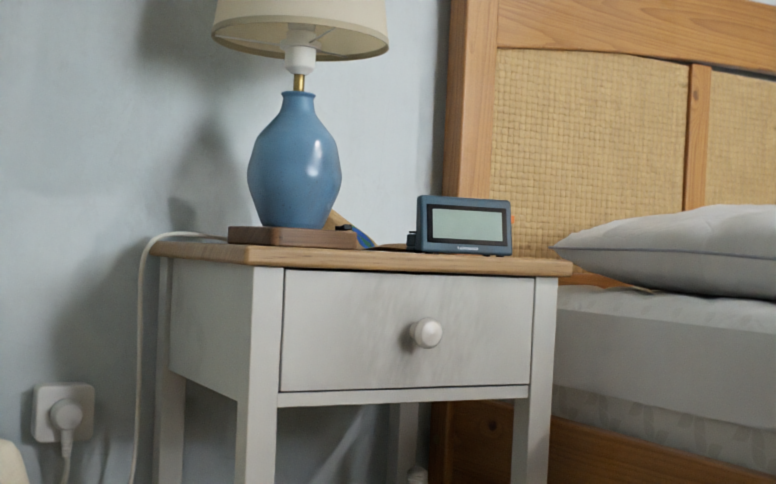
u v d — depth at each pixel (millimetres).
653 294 1310
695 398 1082
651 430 1148
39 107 1204
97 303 1246
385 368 1044
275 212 1159
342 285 1016
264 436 978
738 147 1757
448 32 1494
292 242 1129
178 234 1231
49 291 1217
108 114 1245
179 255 1141
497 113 1494
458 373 1091
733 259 1137
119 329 1261
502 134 1500
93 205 1240
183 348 1185
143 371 1278
